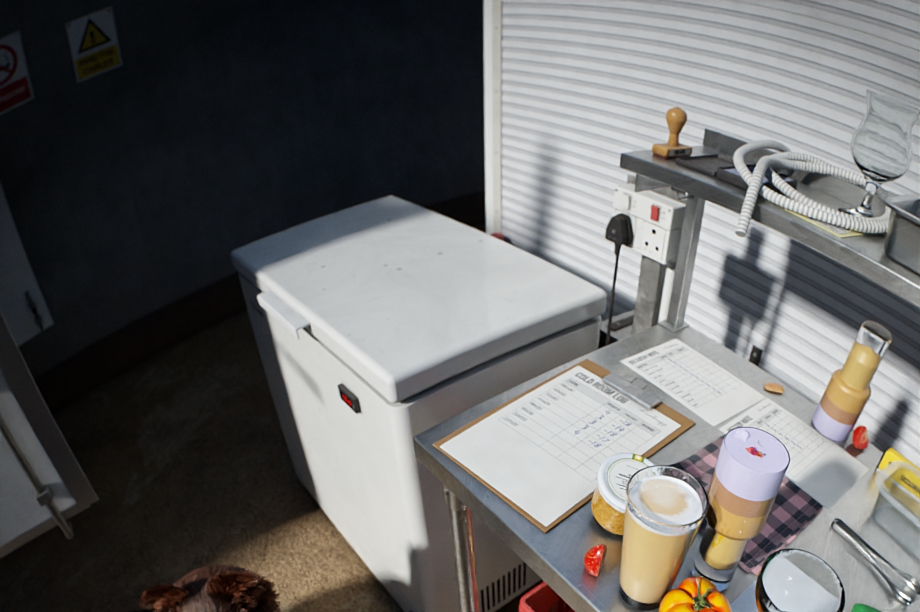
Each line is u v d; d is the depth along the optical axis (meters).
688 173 0.680
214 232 2.402
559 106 1.363
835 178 0.676
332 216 1.428
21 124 1.388
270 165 2.349
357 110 2.416
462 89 2.664
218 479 2.036
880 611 0.669
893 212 0.519
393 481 1.181
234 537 1.874
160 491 2.007
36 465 1.141
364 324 1.048
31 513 1.208
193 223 2.294
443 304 1.090
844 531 0.756
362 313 1.075
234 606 0.931
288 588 1.758
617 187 0.947
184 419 2.257
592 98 1.272
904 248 0.535
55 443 1.135
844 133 0.877
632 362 0.979
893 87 0.736
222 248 2.489
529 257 1.228
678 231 0.938
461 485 0.804
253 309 1.410
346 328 1.042
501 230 1.863
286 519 1.920
